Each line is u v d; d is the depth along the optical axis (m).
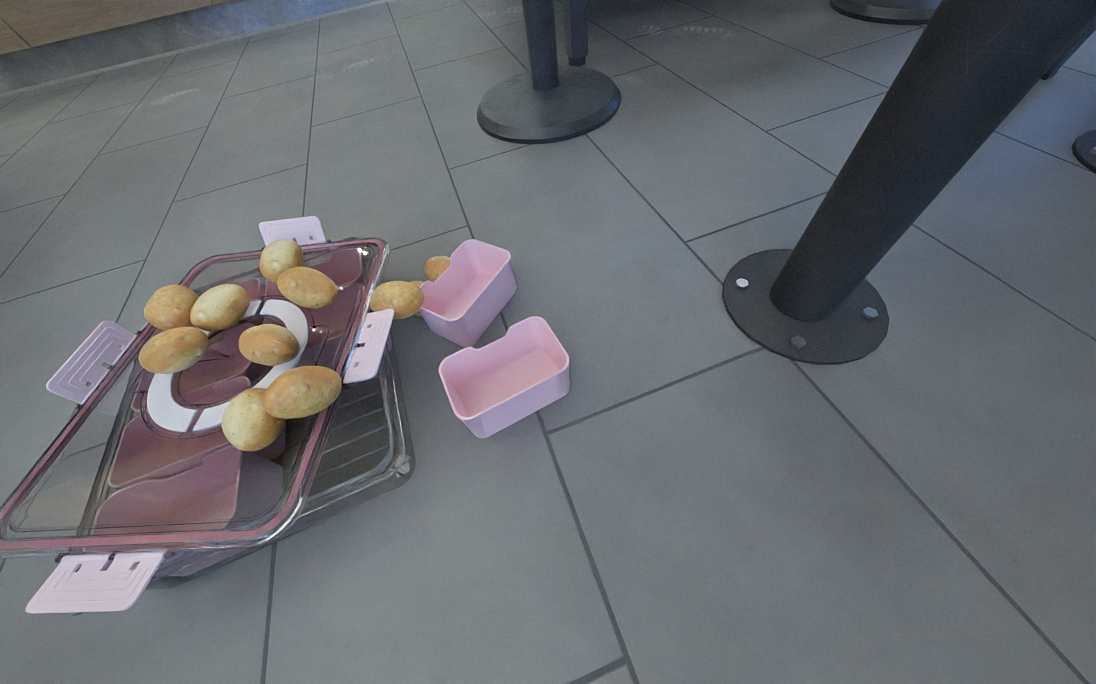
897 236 0.338
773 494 0.349
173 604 0.353
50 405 0.514
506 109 0.814
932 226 0.518
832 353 0.418
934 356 0.409
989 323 0.424
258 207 0.756
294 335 0.418
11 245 0.782
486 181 0.714
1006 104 0.244
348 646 0.319
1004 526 0.315
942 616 0.287
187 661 0.326
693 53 0.947
